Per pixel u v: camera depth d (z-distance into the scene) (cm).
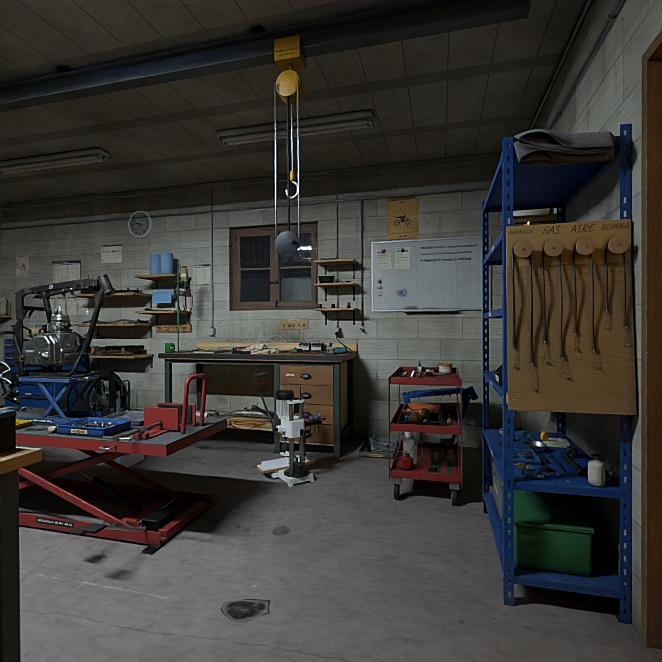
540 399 158.7
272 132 323.9
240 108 300.3
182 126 326.8
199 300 459.3
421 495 277.4
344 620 159.9
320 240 423.3
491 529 230.7
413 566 195.6
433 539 220.2
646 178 144.9
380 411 409.1
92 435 219.8
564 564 168.5
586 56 203.8
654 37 139.0
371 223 409.8
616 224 155.3
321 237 423.0
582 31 209.4
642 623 148.7
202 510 251.3
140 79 239.3
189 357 388.8
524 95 285.3
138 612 165.0
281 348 432.9
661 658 141.0
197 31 221.8
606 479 169.5
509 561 167.7
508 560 167.8
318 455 364.4
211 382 456.3
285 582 183.9
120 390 471.5
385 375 407.6
